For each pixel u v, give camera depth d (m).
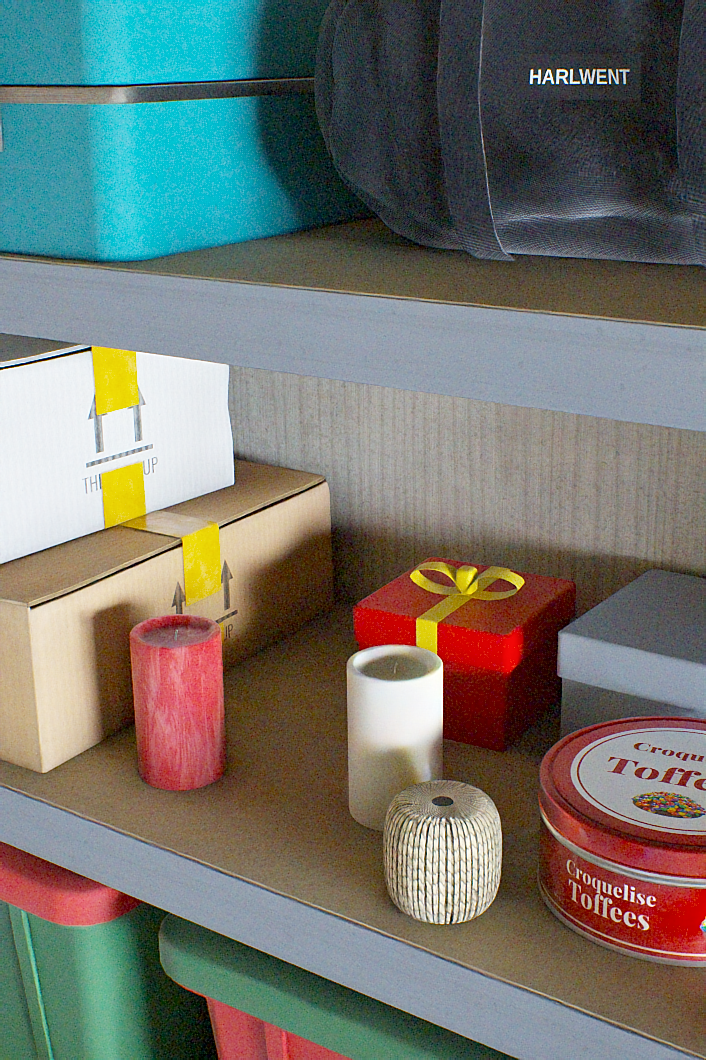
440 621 1.141
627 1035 0.824
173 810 1.068
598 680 1.083
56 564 1.164
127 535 1.230
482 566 1.260
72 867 1.083
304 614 1.391
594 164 0.811
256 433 1.476
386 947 0.916
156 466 1.277
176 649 1.059
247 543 1.295
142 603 1.187
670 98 0.766
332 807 1.069
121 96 0.882
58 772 1.127
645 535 1.252
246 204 0.993
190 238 0.952
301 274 0.860
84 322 0.920
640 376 0.710
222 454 1.342
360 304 0.794
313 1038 1.018
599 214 0.849
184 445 1.300
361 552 1.439
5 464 1.146
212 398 1.317
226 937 1.089
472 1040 0.973
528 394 0.748
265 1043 1.094
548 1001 0.852
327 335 0.813
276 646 1.356
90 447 1.213
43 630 1.097
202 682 1.075
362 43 0.870
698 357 0.690
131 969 1.244
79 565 1.161
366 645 1.184
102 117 0.885
